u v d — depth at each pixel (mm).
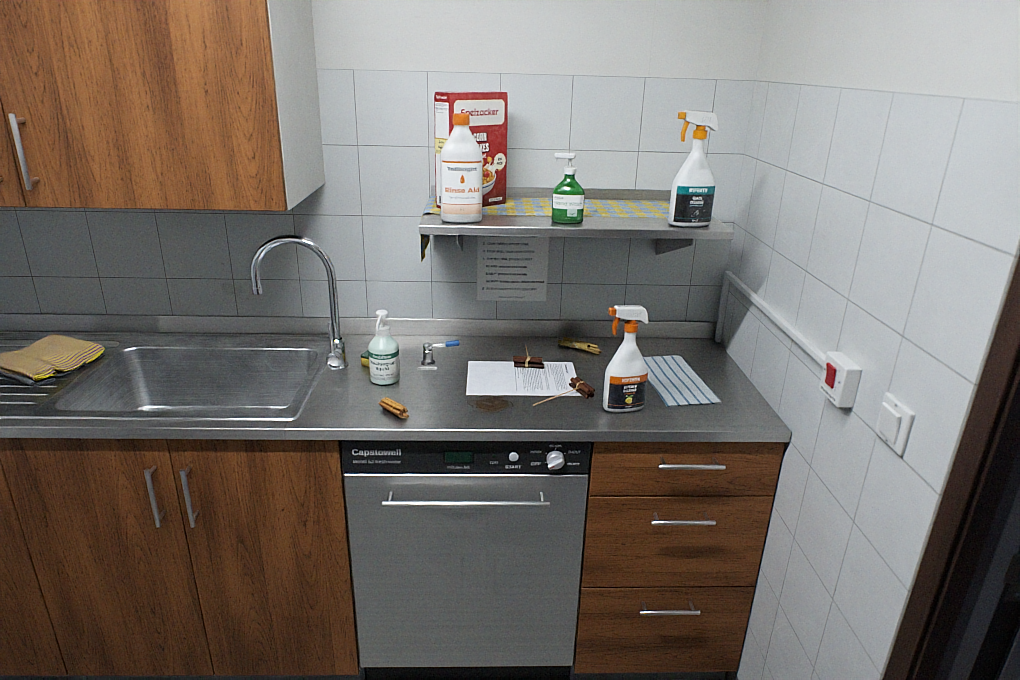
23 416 1572
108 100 1456
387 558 1731
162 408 2012
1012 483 985
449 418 1625
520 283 2064
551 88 1854
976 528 1015
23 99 1449
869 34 1308
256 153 1509
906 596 1167
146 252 1990
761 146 1812
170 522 1668
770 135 1754
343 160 1909
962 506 1008
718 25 1812
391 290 2061
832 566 1417
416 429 1573
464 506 1618
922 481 1127
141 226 1961
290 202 1592
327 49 1803
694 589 1805
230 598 1765
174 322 2061
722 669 1922
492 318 2107
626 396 1653
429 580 1763
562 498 1678
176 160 1509
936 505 1094
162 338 2025
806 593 1530
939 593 1070
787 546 1630
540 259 2037
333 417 1615
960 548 1029
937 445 1091
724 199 1988
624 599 1810
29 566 1705
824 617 1447
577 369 1902
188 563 1717
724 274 2041
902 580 1177
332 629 1816
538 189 1954
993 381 949
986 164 988
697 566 1775
